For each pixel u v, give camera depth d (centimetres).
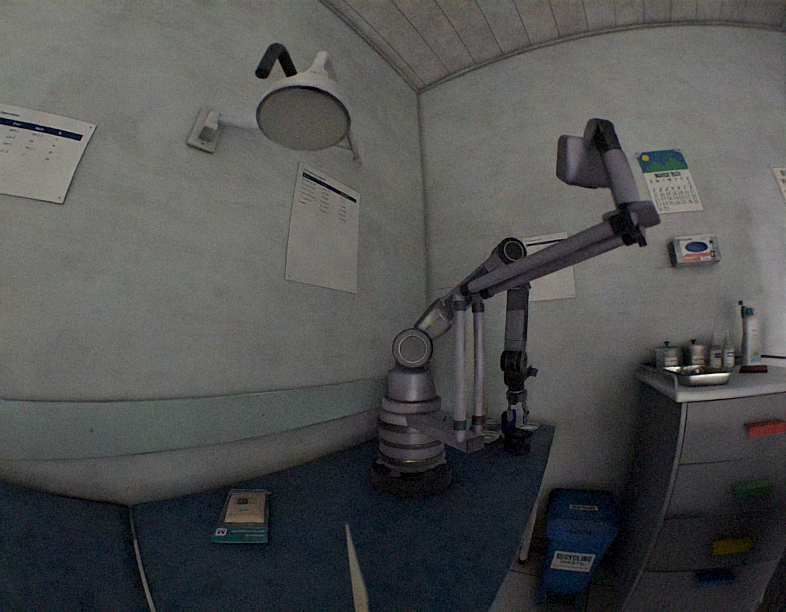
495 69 119.0
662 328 73.2
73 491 22.3
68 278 28.1
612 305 86.7
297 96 25.2
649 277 77.3
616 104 79.3
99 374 32.9
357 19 93.7
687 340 66.0
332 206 88.3
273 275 69.9
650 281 77.0
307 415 74.0
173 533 27.5
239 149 59.5
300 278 76.9
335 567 29.3
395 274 117.4
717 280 57.9
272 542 33.0
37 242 21.6
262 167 66.1
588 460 85.1
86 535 15.6
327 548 33.7
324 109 28.0
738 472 24.7
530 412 103.6
